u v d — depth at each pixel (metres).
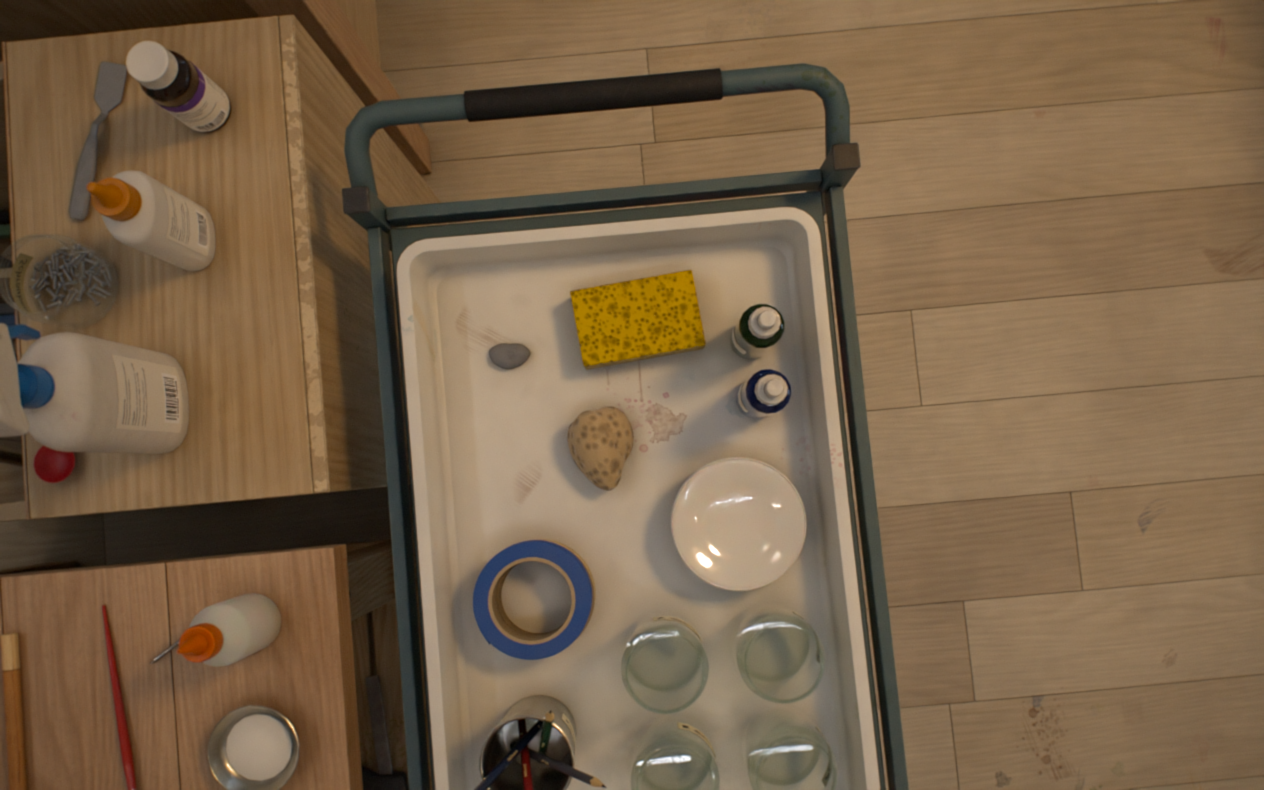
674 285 0.916
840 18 1.788
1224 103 1.776
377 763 1.519
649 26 1.789
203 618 0.845
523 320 0.946
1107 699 1.712
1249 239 1.760
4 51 0.969
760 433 0.939
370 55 1.400
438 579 0.894
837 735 0.921
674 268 0.949
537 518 0.935
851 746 0.902
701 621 0.928
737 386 0.942
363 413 1.078
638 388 0.942
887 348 1.751
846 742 0.915
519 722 0.902
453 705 0.903
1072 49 1.783
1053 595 1.723
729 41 1.789
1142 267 1.758
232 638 0.843
